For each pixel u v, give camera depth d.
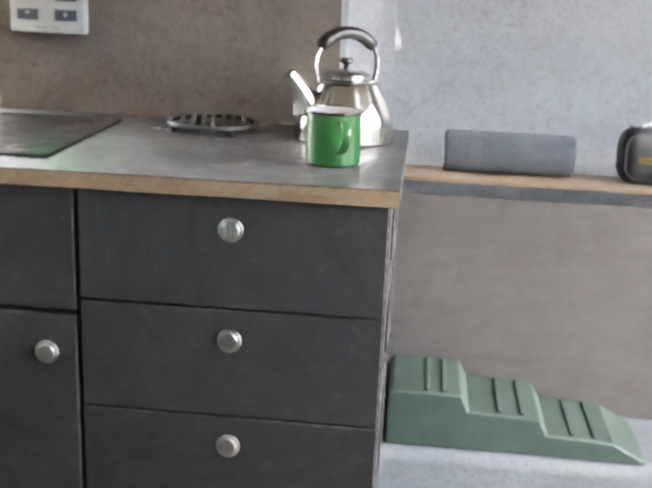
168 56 1.781
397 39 1.947
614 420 1.834
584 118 1.962
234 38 1.757
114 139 1.571
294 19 1.734
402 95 1.986
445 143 1.813
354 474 1.423
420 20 1.928
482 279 1.854
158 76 1.795
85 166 1.360
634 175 1.791
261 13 1.737
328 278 1.345
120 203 1.348
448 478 1.753
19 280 1.396
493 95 1.966
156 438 1.441
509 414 1.727
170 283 1.372
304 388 1.394
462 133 1.819
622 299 1.836
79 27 1.759
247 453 1.432
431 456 1.749
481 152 1.805
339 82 1.586
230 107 1.800
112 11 1.764
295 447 1.421
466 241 1.837
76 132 1.589
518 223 1.814
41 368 1.430
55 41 1.794
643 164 1.780
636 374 1.872
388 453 1.756
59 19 1.755
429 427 1.740
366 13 1.913
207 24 1.754
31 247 1.380
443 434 1.741
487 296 1.862
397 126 2.010
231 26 1.750
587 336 1.862
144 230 1.355
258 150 1.527
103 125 1.665
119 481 1.468
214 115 1.741
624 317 1.845
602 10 1.884
